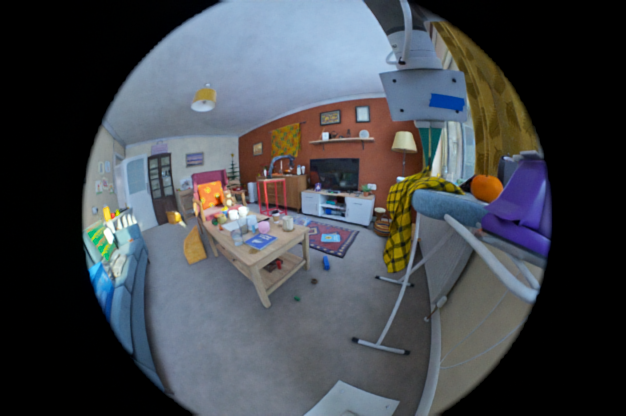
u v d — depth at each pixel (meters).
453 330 0.272
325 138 2.192
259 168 3.596
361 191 2.243
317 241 1.708
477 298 0.228
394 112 0.144
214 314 0.613
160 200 1.856
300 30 0.403
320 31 0.425
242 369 0.315
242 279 1.015
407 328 0.542
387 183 2.043
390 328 0.580
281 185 2.670
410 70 0.076
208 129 2.477
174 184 2.340
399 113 0.141
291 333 0.607
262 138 3.213
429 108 0.107
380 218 2.116
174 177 2.295
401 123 1.579
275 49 0.639
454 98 0.068
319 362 0.428
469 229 0.386
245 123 2.840
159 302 0.450
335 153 2.360
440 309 0.504
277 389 0.249
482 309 0.163
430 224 1.043
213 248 1.223
